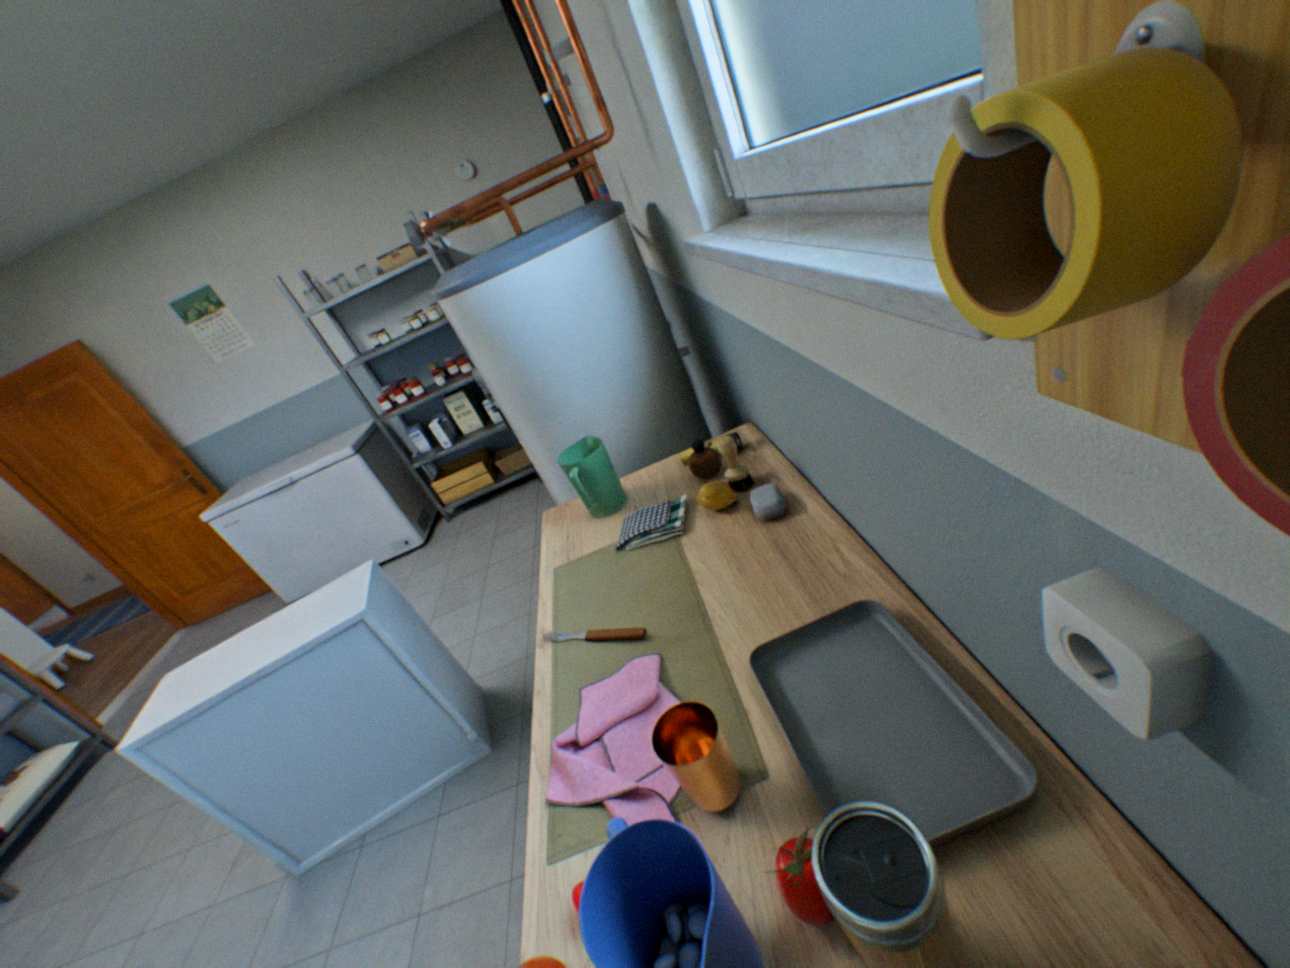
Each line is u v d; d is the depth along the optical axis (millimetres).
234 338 3625
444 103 3204
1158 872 449
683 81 942
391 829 1906
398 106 3184
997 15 278
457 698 1985
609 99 1423
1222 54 185
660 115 999
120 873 2270
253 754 1717
